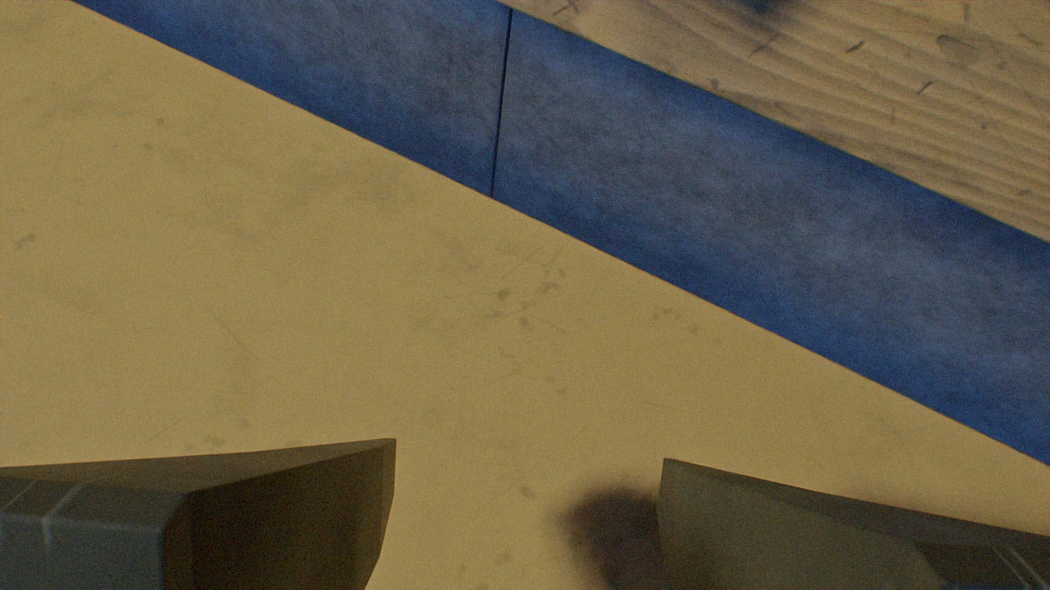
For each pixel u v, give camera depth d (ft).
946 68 0.822
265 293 0.649
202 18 6.009
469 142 5.645
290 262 0.667
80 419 0.578
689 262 5.482
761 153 4.641
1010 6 0.755
